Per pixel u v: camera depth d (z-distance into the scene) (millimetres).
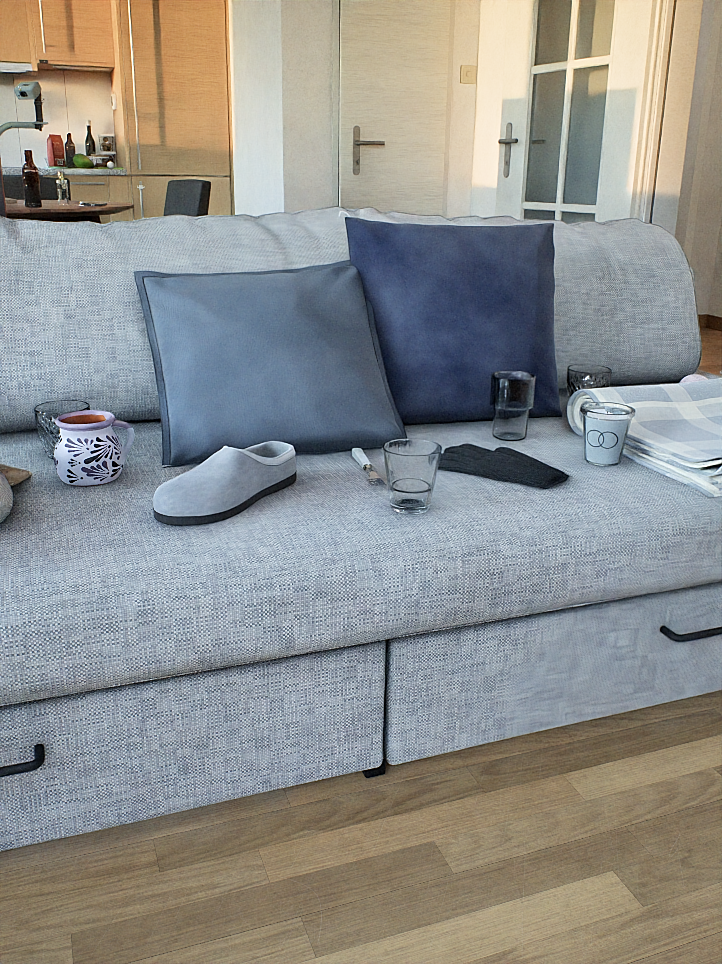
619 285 1950
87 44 5119
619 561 1281
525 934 1084
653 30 3220
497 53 4340
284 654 1146
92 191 5149
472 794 1331
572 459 1510
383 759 1360
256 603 1095
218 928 1087
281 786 1255
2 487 1160
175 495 1191
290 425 1467
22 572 1057
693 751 1438
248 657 1122
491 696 1337
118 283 1601
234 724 1192
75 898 1128
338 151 4424
